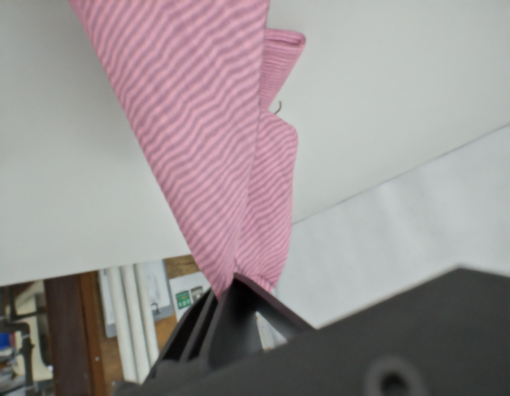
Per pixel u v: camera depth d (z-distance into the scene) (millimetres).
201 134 81
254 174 108
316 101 234
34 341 1421
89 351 799
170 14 74
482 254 569
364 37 182
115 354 832
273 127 109
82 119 166
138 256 545
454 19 195
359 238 715
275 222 111
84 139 183
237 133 84
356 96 249
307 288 793
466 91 322
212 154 82
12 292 1317
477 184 578
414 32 194
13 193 213
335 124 288
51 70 131
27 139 167
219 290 92
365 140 362
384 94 263
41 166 194
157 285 986
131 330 651
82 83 143
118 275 676
